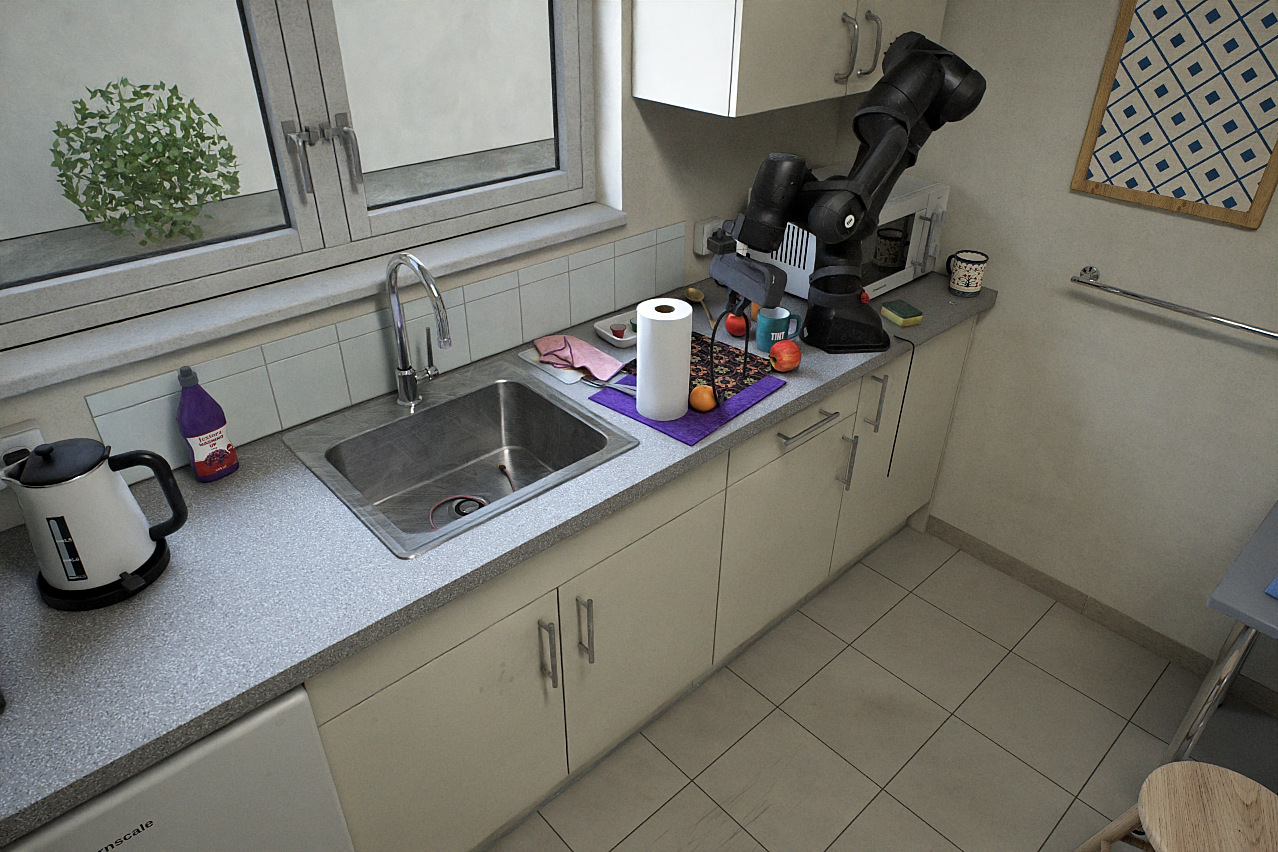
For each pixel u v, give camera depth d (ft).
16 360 4.436
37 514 3.853
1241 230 6.167
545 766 5.837
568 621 5.340
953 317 7.252
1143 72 6.230
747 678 7.528
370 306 5.599
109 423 4.738
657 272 7.387
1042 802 6.496
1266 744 6.976
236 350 5.093
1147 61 6.187
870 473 7.675
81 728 3.484
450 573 4.328
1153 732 7.068
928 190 7.429
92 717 3.532
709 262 7.856
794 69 5.961
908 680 7.526
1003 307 7.760
